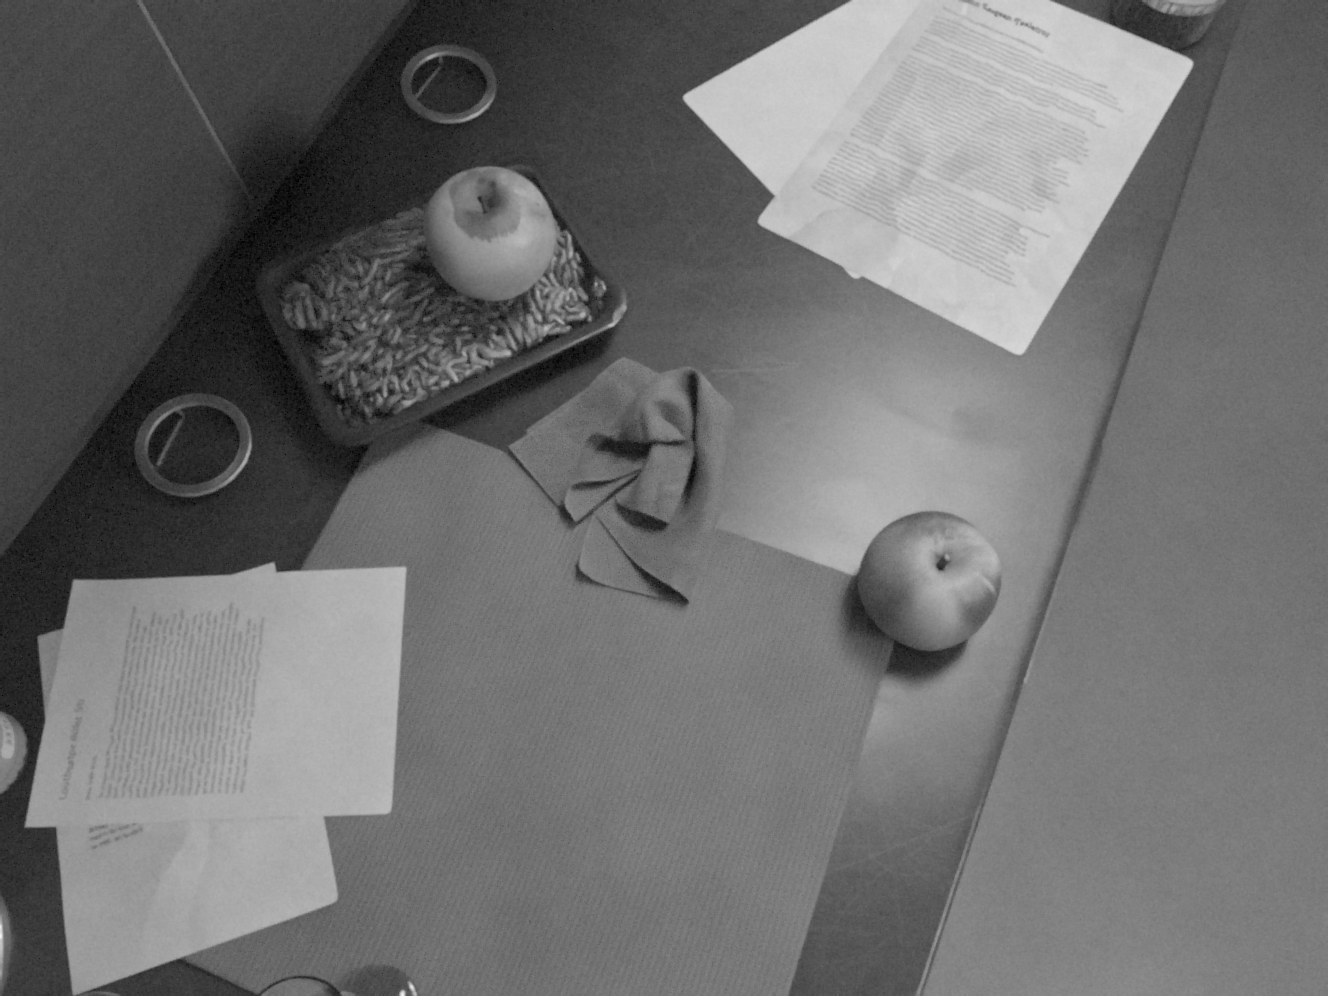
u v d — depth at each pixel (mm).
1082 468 654
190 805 578
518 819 573
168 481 650
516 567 632
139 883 563
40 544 648
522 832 570
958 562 564
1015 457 658
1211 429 1619
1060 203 737
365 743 591
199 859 566
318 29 738
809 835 566
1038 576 626
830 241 727
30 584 637
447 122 768
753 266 721
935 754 585
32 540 649
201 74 651
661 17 818
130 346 687
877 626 613
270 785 581
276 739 592
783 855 562
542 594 625
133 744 595
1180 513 1563
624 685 602
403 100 789
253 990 541
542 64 801
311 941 550
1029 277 712
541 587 627
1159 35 778
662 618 617
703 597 622
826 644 609
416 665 609
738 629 614
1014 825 1388
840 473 656
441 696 601
